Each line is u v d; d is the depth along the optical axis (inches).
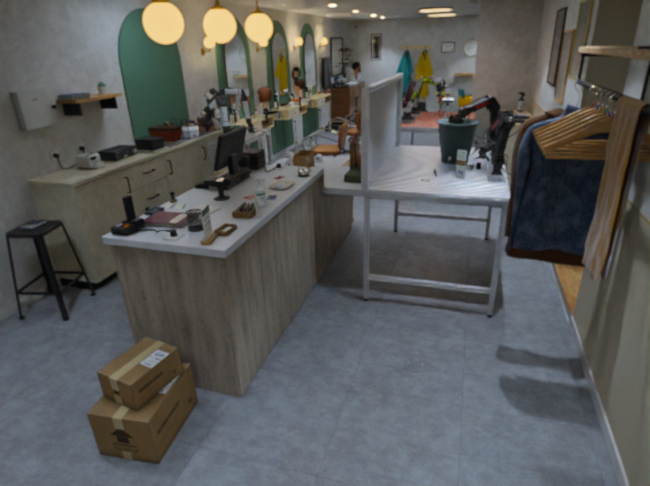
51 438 86.82
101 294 138.33
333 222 152.56
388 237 172.47
